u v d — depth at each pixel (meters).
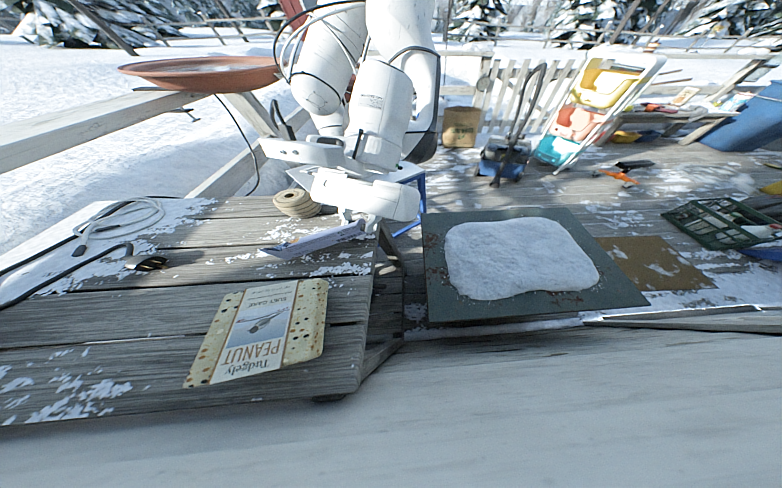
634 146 2.256
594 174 1.758
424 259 0.531
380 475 0.113
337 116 0.595
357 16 0.395
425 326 0.887
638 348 0.385
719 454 0.111
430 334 0.843
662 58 1.048
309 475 0.117
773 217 1.177
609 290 0.475
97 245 0.338
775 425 0.130
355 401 0.217
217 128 1.342
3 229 0.562
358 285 0.294
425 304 0.955
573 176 1.789
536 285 0.464
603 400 0.186
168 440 0.171
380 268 0.876
